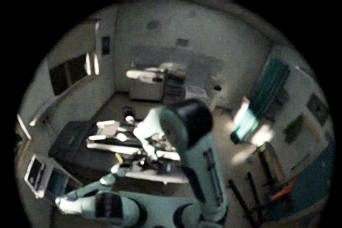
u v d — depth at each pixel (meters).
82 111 1.499
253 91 2.359
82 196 0.453
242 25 0.782
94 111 1.928
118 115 2.160
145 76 1.980
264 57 1.359
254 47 1.243
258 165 2.003
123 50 1.674
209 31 1.256
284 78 0.635
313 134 0.639
